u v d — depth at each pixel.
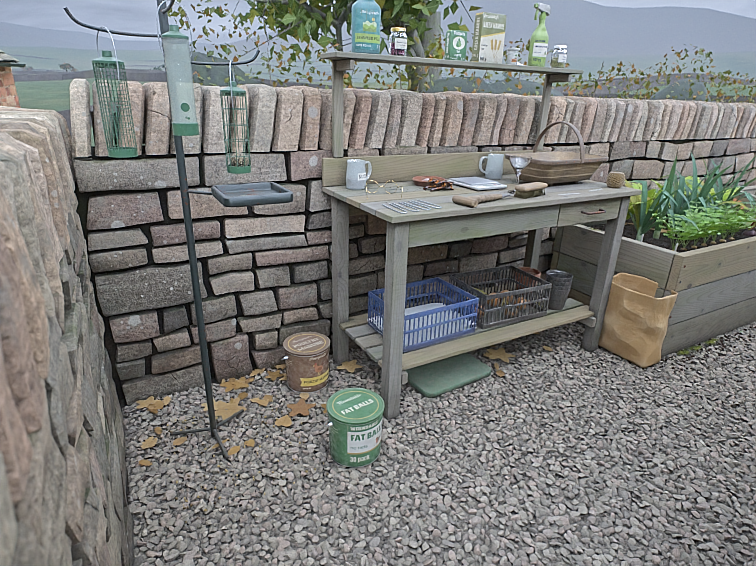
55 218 0.994
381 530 1.452
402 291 1.743
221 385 2.115
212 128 1.793
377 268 2.380
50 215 0.932
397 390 1.898
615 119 2.889
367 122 2.095
